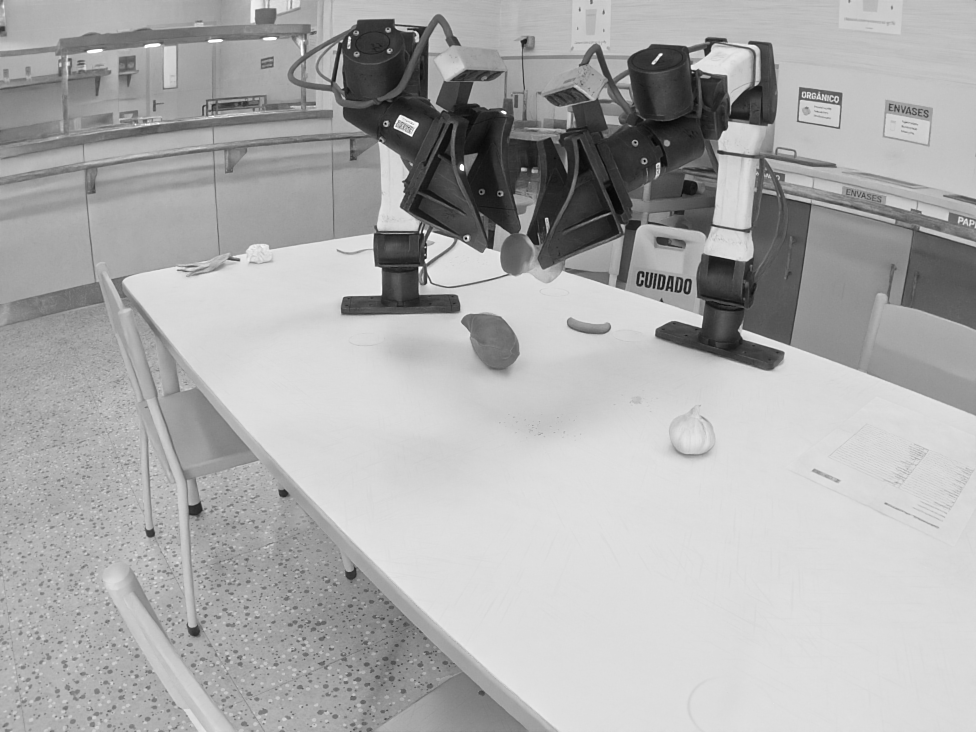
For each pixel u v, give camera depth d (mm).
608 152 593
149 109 7858
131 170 2978
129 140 2919
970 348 987
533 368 931
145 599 426
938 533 563
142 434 1367
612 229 615
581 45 3620
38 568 1279
